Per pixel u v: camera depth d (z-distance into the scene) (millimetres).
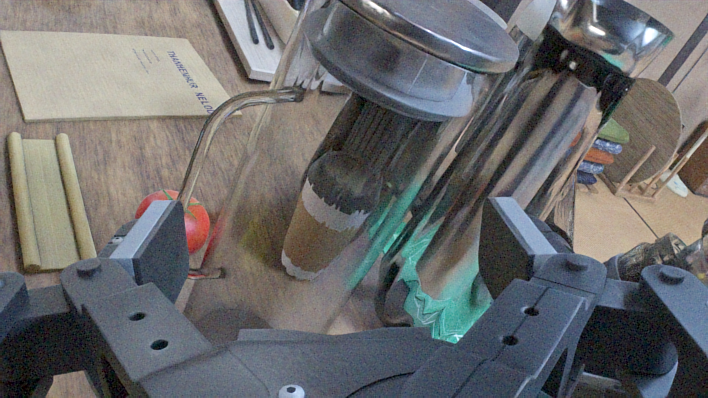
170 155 532
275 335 90
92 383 105
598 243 2393
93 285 100
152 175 501
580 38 315
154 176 501
